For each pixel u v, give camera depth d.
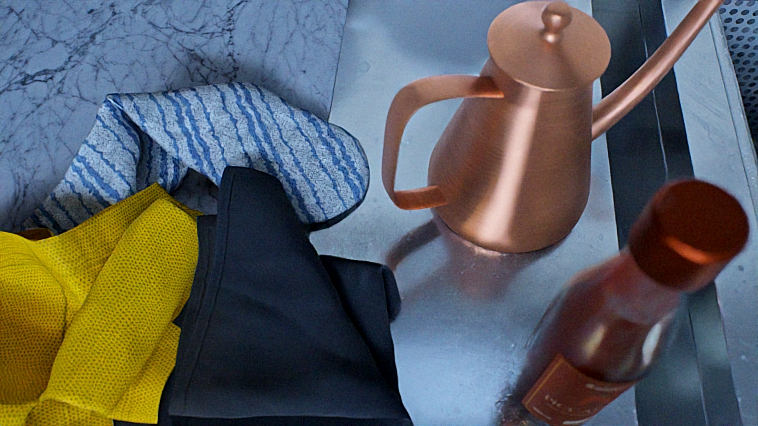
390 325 0.400
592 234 0.433
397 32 0.529
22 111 0.484
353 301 0.387
